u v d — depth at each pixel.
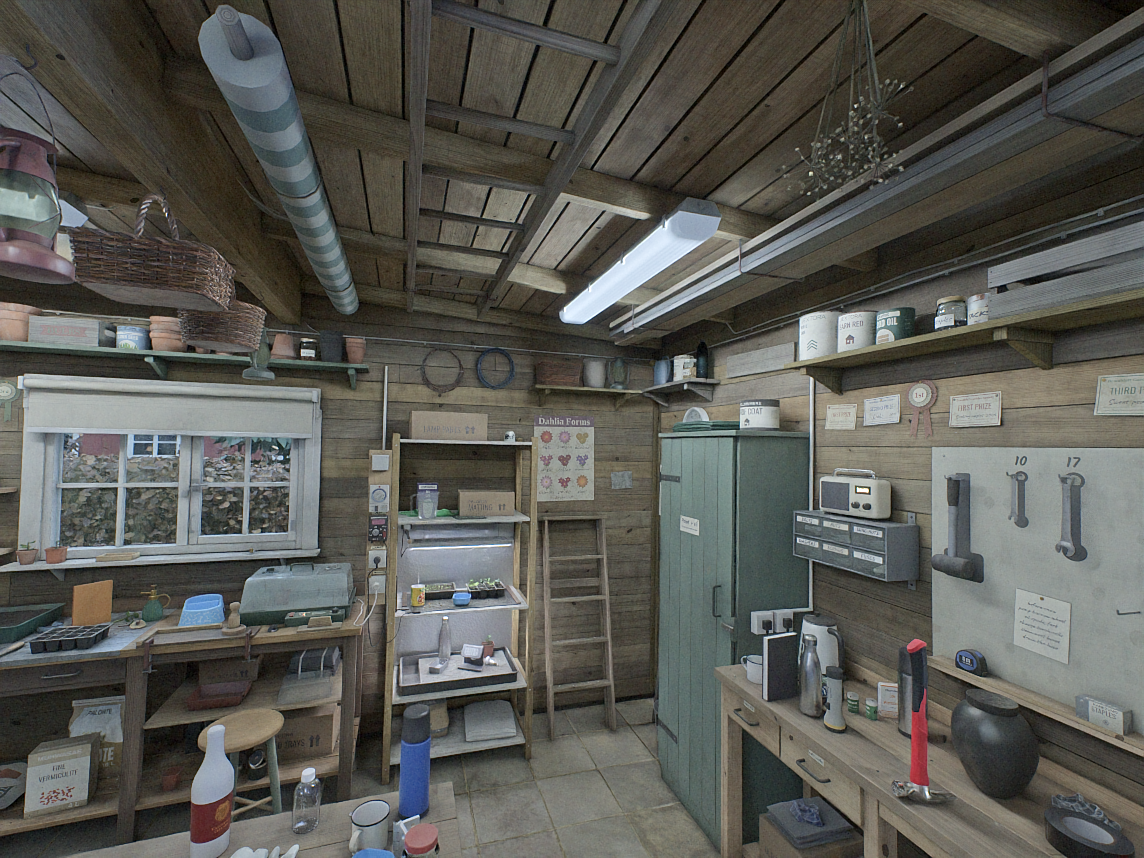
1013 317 1.391
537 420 3.444
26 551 2.556
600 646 3.559
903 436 1.902
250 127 1.126
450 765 2.858
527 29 0.930
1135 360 1.325
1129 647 1.307
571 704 3.508
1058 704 1.419
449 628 3.118
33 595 2.655
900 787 1.345
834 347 2.040
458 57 1.244
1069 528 1.392
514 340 3.407
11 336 2.520
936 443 1.786
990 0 0.917
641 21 0.897
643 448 3.678
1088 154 1.128
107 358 2.752
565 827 2.416
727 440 2.256
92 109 1.099
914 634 1.849
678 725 2.598
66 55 0.958
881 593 1.975
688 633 2.524
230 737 2.131
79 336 2.551
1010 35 0.966
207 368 2.884
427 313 3.242
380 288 3.111
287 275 2.670
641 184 1.716
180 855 1.231
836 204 1.487
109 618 2.603
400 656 3.152
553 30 0.945
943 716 1.734
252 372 2.293
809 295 2.358
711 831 2.348
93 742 2.336
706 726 2.363
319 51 1.270
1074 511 1.410
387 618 2.704
